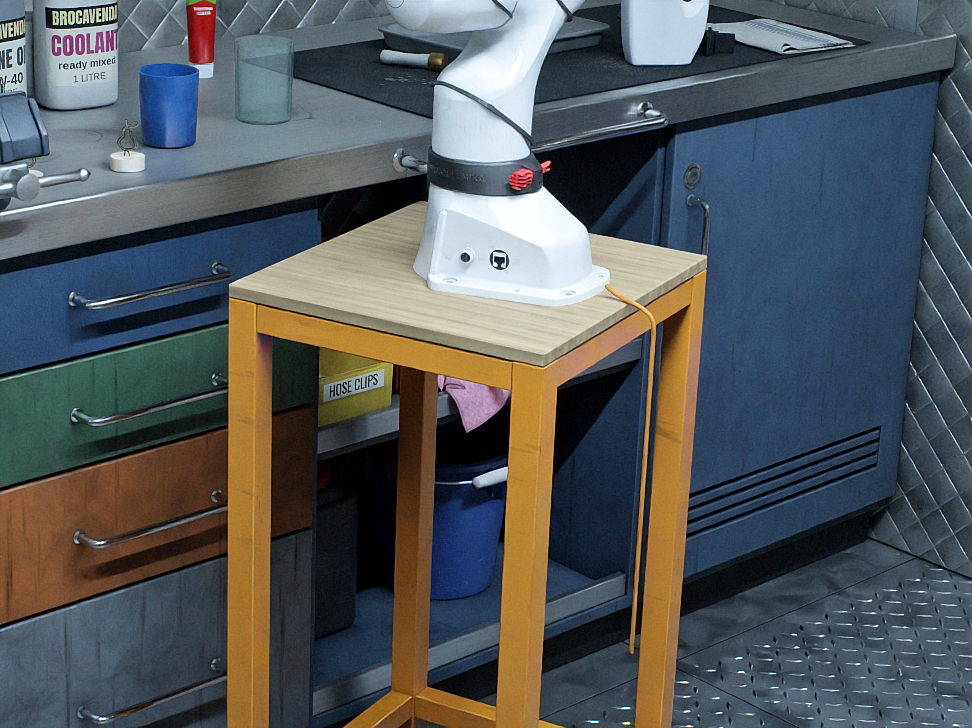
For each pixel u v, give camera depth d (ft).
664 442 9.190
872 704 11.222
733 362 11.472
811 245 11.652
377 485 11.302
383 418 10.003
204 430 9.210
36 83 9.801
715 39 11.334
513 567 8.165
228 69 10.634
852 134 11.636
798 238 11.562
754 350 11.564
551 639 11.344
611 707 11.085
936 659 11.704
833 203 11.684
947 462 12.564
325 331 8.279
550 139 9.769
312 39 11.319
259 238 9.133
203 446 9.228
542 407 7.932
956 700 11.296
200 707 9.608
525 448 8.001
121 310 8.759
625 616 11.703
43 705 9.023
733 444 11.658
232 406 8.572
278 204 9.153
